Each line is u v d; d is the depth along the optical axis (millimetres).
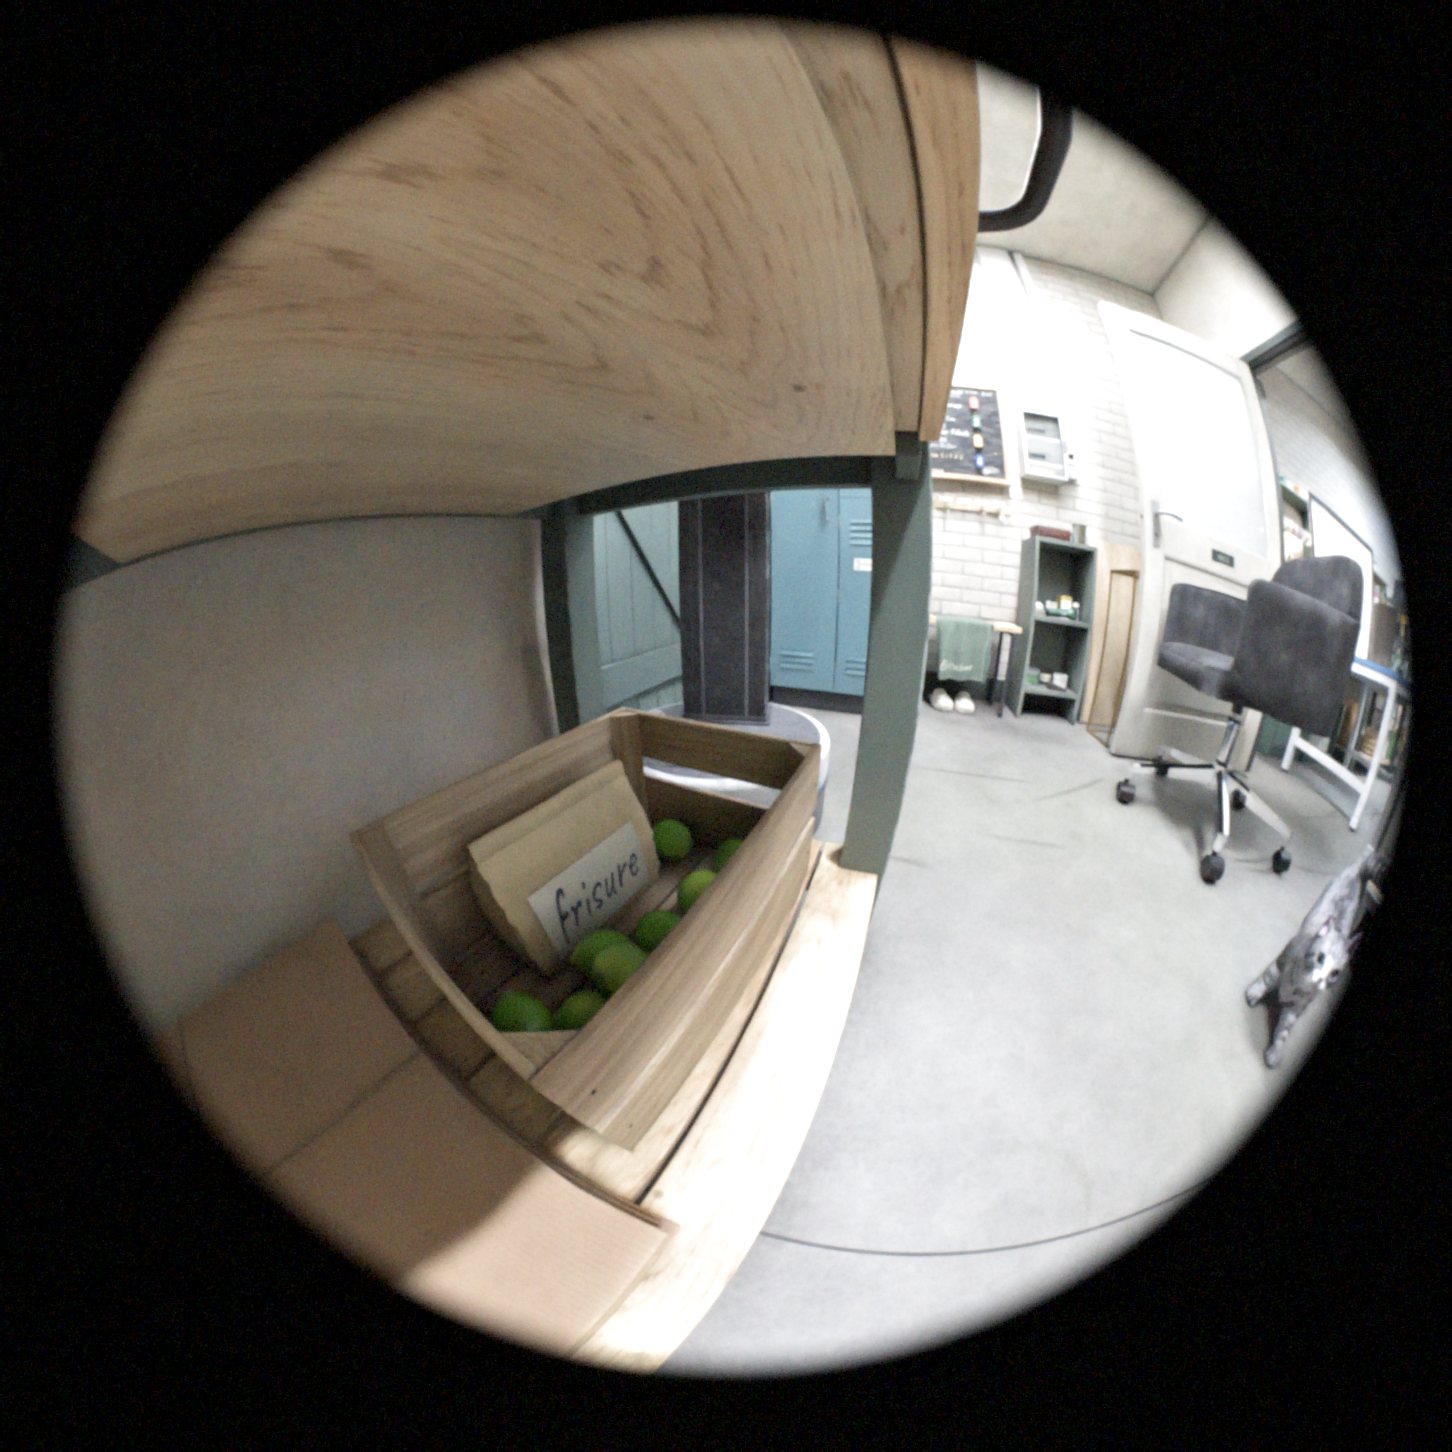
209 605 135
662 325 107
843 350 123
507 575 550
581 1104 102
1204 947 246
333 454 122
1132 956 345
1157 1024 191
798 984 314
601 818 383
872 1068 340
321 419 84
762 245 62
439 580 438
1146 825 672
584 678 605
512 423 178
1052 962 421
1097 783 945
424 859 268
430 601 431
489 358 104
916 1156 194
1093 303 732
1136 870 539
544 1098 176
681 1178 125
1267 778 553
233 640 173
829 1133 255
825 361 135
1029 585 1463
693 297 90
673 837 468
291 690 254
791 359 136
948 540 1742
